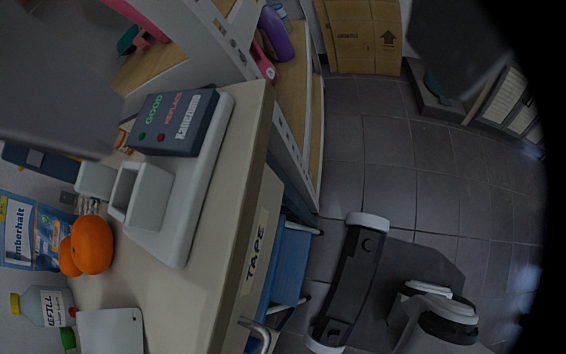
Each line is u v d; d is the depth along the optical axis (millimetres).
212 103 117
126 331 121
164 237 117
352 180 778
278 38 441
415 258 428
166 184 119
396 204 632
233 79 161
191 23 100
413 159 605
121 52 309
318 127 797
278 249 481
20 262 188
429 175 542
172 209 119
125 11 123
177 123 119
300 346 699
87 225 155
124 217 104
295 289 617
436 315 117
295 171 375
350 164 796
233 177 119
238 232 111
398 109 670
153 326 127
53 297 223
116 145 186
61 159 94
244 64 156
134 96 217
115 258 179
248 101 128
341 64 831
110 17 289
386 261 496
